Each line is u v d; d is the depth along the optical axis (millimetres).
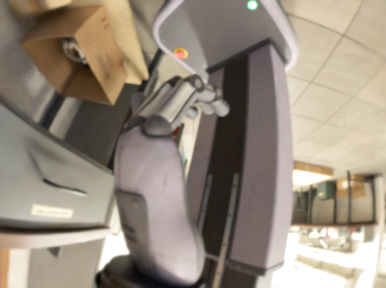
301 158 1754
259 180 312
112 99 645
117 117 900
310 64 723
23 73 524
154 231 67
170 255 64
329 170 1844
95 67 489
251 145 362
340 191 2015
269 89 387
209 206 371
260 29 431
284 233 281
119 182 83
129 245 74
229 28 456
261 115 375
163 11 448
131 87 987
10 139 178
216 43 517
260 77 425
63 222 310
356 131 1056
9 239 151
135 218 70
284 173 312
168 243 65
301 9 504
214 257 298
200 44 534
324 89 829
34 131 226
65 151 311
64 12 427
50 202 272
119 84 672
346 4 394
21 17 333
